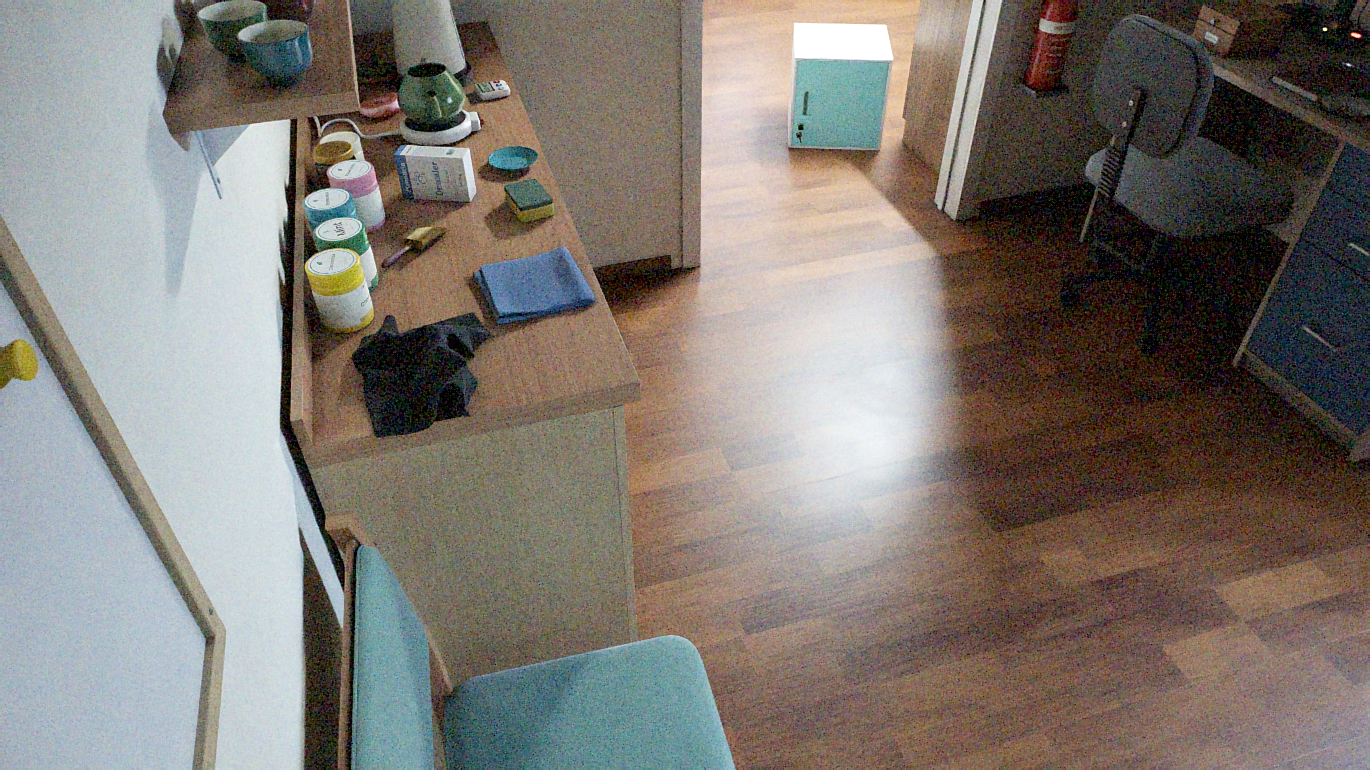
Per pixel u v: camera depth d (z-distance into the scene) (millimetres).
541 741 1378
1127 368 2752
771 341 2867
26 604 467
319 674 1147
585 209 2942
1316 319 2465
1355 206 2302
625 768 1345
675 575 2182
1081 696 1935
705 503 2355
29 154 607
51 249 611
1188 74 2312
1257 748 1847
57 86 680
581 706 1422
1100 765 1821
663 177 2954
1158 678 1966
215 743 673
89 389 576
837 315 2969
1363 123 2291
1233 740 1860
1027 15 2979
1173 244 3274
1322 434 2531
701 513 2329
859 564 2202
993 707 1917
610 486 1448
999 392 2674
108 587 566
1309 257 2449
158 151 905
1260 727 1881
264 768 846
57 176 646
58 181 646
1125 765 1821
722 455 2487
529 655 1656
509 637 1608
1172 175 2681
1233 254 3221
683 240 3109
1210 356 2792
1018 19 2979
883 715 1905
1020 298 3031
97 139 741
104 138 758
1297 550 2226
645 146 2868
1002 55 3028
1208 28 2659
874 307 3000
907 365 2772
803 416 2603
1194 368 2750
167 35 1035
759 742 1862
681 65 2728
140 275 777
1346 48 2638
